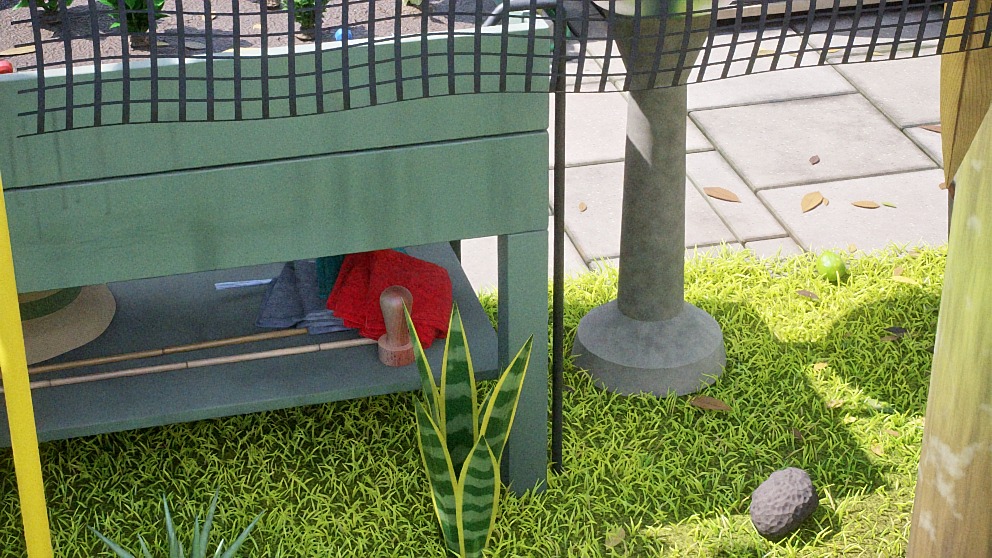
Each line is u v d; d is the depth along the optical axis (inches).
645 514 114.55
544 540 111.58
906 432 122.10
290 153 102.16
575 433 121.22
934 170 155.20
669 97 119.56
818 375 127.72
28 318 116.33
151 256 102.85
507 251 108.19
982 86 87.28
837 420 123.35
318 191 103.55
